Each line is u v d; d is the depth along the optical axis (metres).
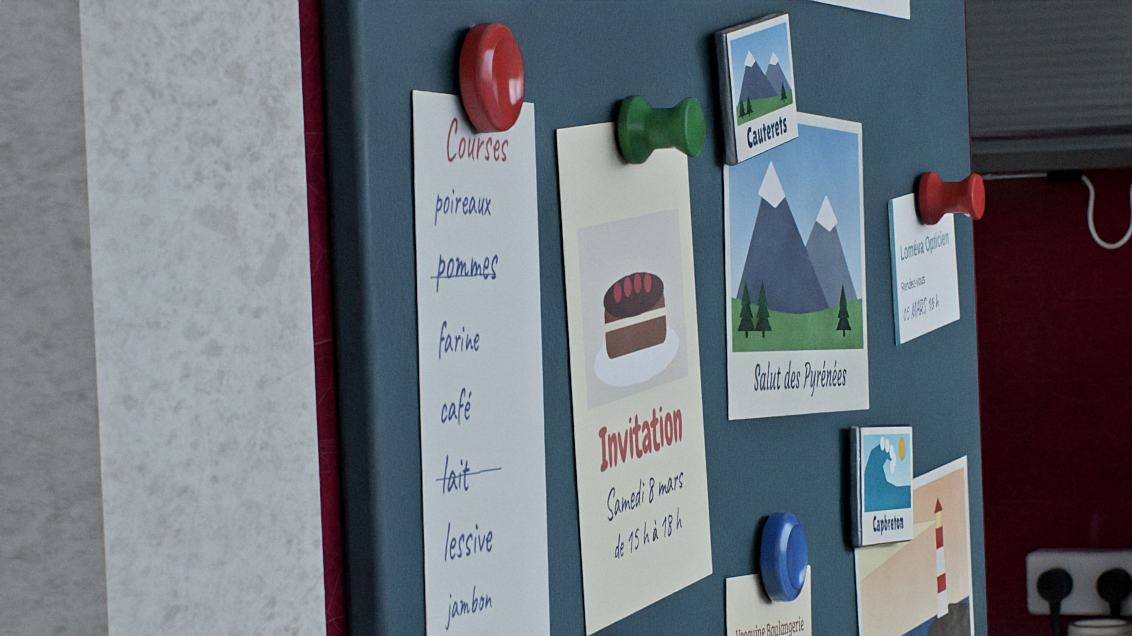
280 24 0.786
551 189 0.957
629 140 0.997
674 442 1.041
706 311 1.073
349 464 0.852
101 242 0.708
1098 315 3.900
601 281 0.988
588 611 0.974
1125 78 3.857
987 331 3.952
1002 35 3.910
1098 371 3.903
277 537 0.779
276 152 0.783
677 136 0.993
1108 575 3.841
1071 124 3.639
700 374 1.066
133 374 0.720
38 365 0.711
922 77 1.301
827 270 1.184
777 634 1.127
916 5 1.296
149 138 0.728
